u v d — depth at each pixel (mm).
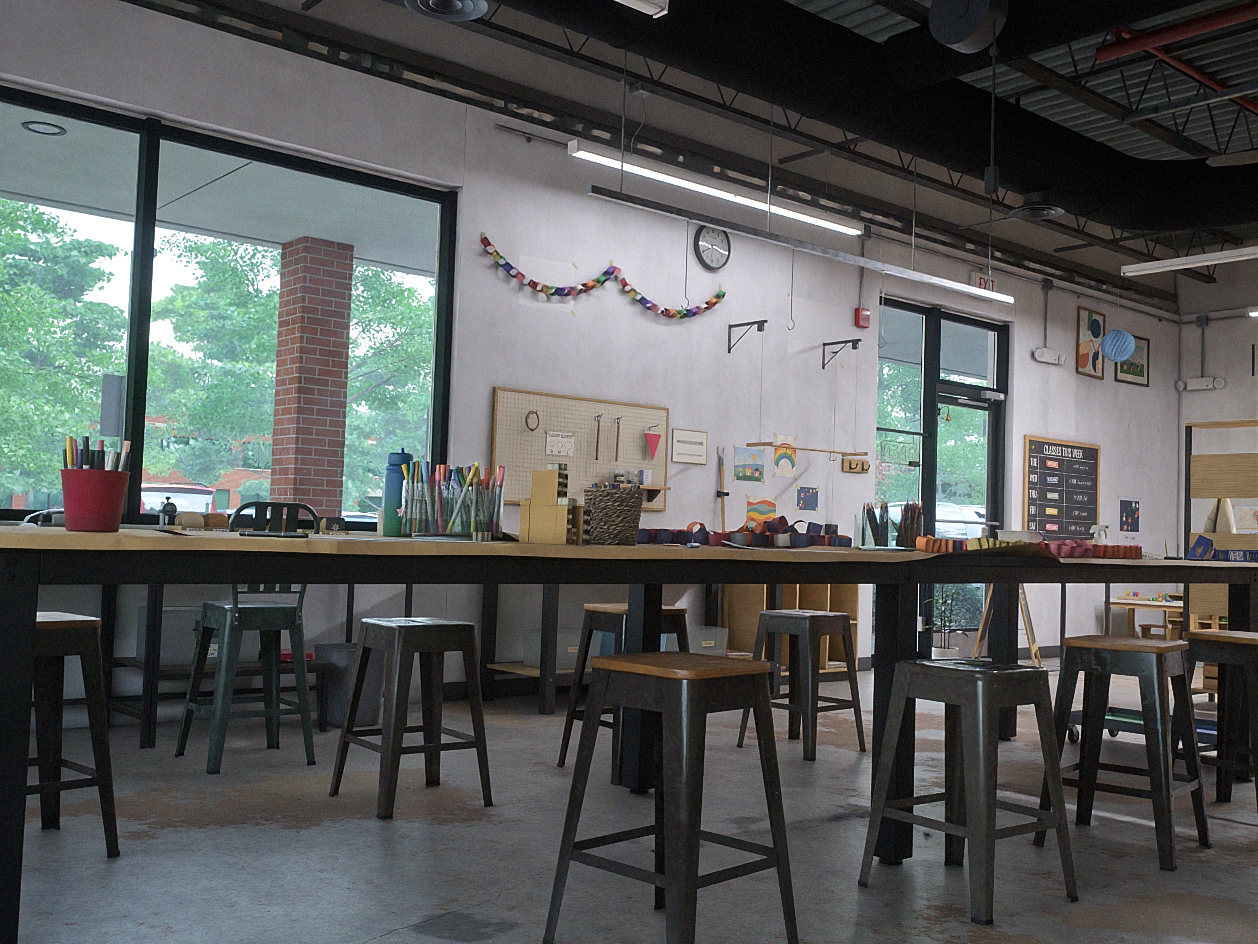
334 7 6383
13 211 24539
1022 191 7073
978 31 5034
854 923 3017
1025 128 6690
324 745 5196
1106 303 11259
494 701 6699
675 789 2597
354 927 2861
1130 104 7209
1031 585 10376
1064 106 8445
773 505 8337
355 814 3977
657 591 4483
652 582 2941
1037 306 10508
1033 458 10398
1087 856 3754
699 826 2602
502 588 6894
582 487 7245
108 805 3391
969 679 3173
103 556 2124
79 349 49410
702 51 5266
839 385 8806
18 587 2035
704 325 7946
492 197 6894
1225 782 4663
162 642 5212
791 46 5488
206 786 4321
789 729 5767
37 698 3610
